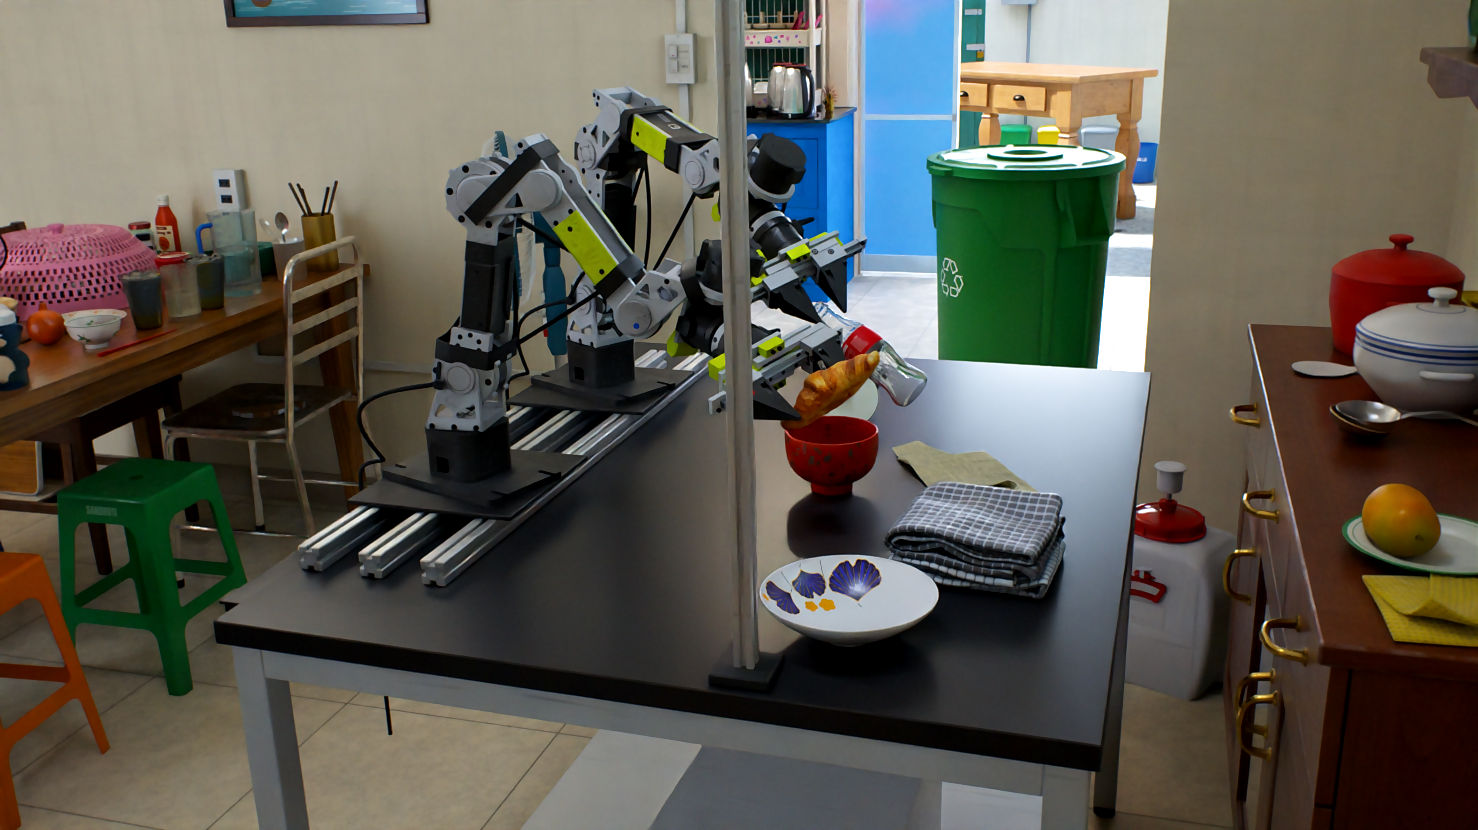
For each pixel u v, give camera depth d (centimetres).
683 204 350.7
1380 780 135.6
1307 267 313.2
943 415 209.3
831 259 175.8
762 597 139.0
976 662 134.2
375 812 258.2
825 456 172.8
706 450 196.6
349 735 285.0
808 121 624.5
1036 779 123.3
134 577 330.2
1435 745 133.0
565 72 350.6
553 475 175.7
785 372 156.8
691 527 169.1
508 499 169.1
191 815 258.8
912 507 155.8
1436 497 166.9
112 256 336.9
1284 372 219.5
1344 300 225.0
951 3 659.2
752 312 635.2
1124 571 153.7
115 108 393.1
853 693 129.1
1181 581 282.2
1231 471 332.3
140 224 386.6
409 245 378.9
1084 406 211.8
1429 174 300.2
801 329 159.8
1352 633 133.7
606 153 196.8
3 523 404.8
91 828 255.6
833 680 131.6
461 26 355.0
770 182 175.3
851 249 178.8
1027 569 145.4
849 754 128.7
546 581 155.0
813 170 632.6
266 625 146.1
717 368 154.0
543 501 176.9
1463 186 292.2
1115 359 543.3
